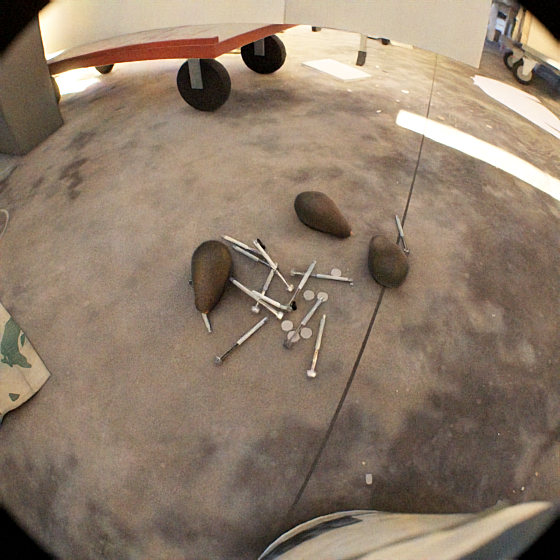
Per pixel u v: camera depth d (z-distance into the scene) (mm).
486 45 2514
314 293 512
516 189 704
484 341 457
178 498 331
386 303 501
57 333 460
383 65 1228
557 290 513
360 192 653
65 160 779
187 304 499
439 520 128
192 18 833
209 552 288
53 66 805
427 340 463
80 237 587
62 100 1157
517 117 1051
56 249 570
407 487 338
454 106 996
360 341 464
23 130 786
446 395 410
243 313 491
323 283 523
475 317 483
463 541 72
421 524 130
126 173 707
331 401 414
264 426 394
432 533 91
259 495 340
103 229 598
